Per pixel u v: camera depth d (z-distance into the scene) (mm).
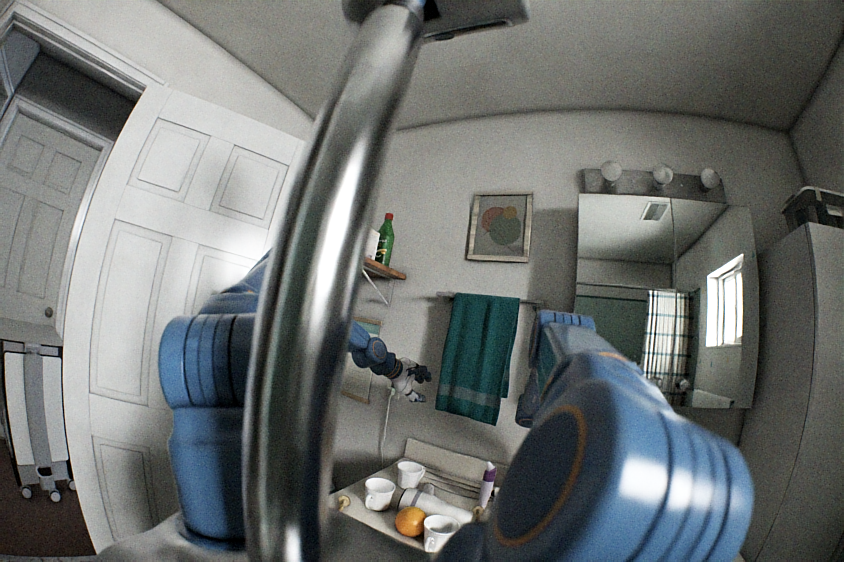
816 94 314
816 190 345
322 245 133
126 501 506
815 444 226
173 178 751
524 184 1149
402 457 1069
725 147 769
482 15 226
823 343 283
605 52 764
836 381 231
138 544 100
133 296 665
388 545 230
